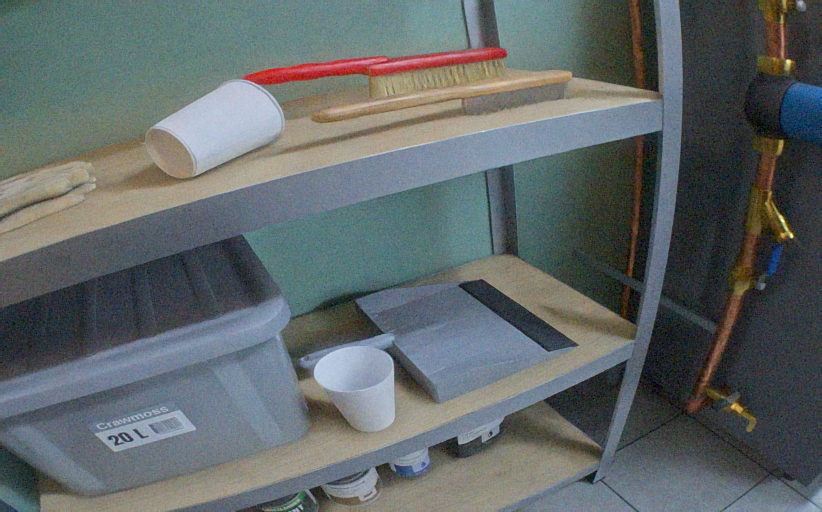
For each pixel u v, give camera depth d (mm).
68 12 496
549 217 1004
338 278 876
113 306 533
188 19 570
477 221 935
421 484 946
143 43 563
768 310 801
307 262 835
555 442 1000
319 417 656
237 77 641
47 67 523
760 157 583
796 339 757
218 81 633
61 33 507
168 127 373
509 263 951
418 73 542
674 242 961
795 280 727
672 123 516
